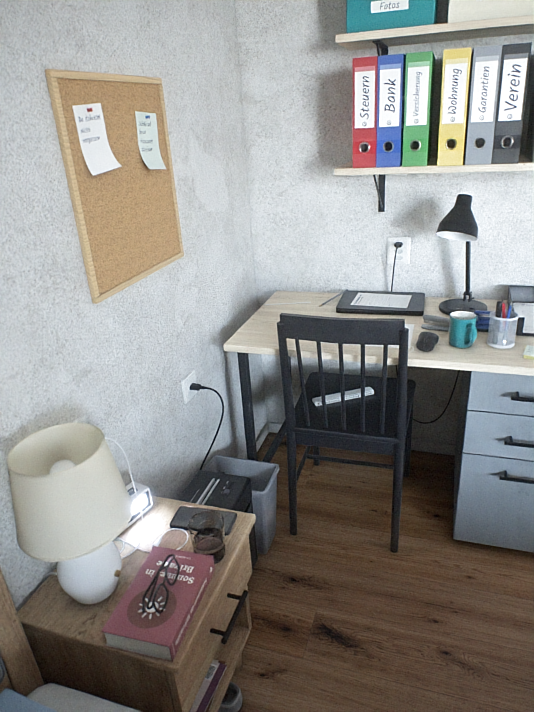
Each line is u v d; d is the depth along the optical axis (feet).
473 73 4.927
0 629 3.142
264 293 7.661
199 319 5.965
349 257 7.049
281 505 6.973
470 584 5.626
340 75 6.184
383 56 5.101
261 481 6.310
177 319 5.474
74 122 3.725
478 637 5.053
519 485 5.548
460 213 5.464
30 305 3.514
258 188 7.051
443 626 5.188
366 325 5.010
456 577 5.723
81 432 3.480
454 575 5.749
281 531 6.535
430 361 5.157
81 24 3.759
